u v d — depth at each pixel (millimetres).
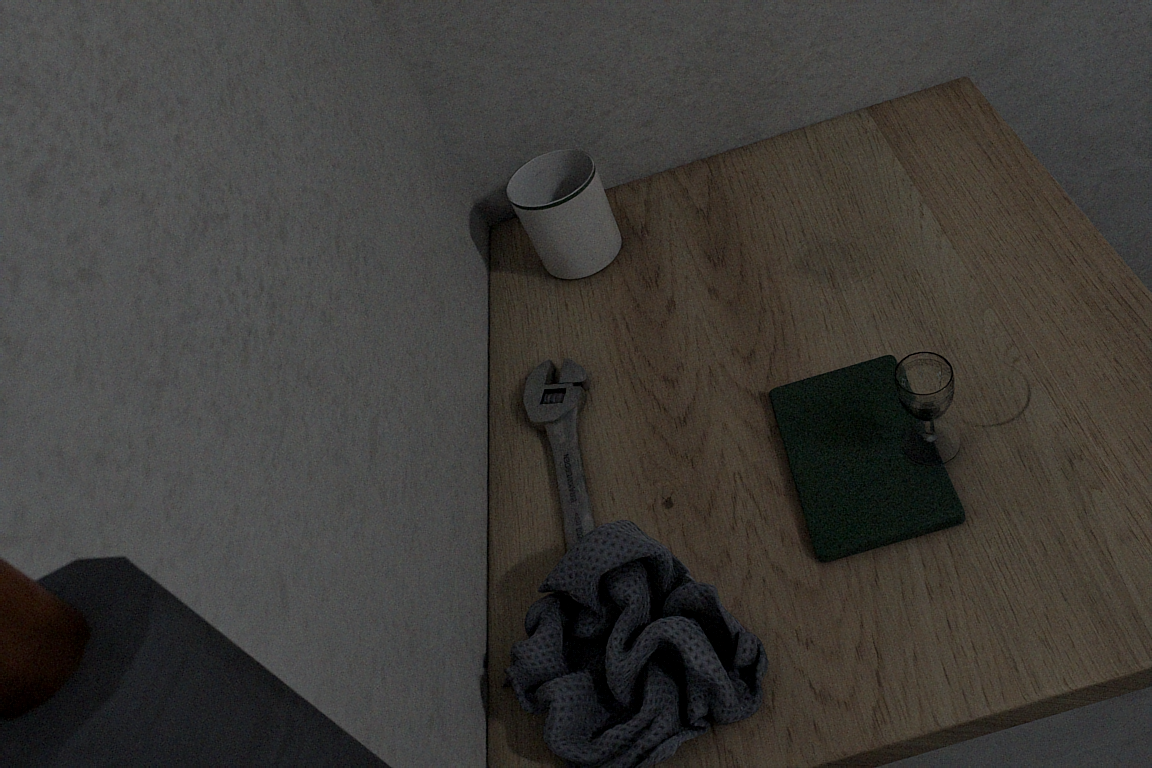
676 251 862
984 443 628
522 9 833
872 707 521
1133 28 960
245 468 403
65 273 330
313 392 485
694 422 705
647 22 862
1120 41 967
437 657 534
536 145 924
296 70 594
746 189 905
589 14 847
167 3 459
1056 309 699
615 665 534
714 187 921
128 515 324
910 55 933
